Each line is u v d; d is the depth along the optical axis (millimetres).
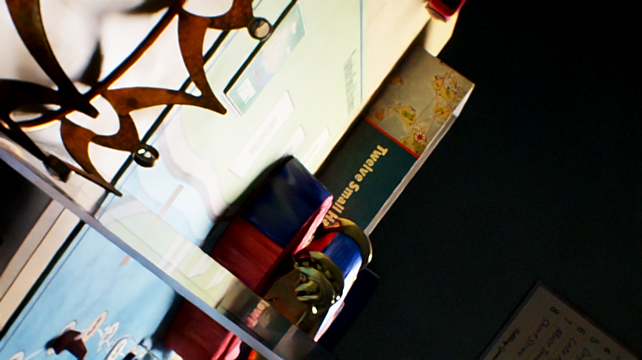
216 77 412
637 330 2617
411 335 2694
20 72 248
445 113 1015
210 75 401
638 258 2613
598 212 2625
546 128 2638
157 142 400
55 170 230
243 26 312
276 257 707
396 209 2693
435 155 2677
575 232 2634
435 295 2684
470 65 2661
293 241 732
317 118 746
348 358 2716
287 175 729
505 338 2647
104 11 269
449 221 2676
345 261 748
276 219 709
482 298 2668
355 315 2672
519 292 2656
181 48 314
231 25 313
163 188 462
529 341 2639
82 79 289
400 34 859
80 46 271
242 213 705
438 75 1014
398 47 909
